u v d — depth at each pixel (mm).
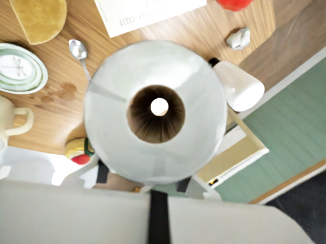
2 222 68
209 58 452
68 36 301
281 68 1897
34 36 261
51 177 678
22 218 71
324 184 1523
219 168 851
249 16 407
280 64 1839
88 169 117
